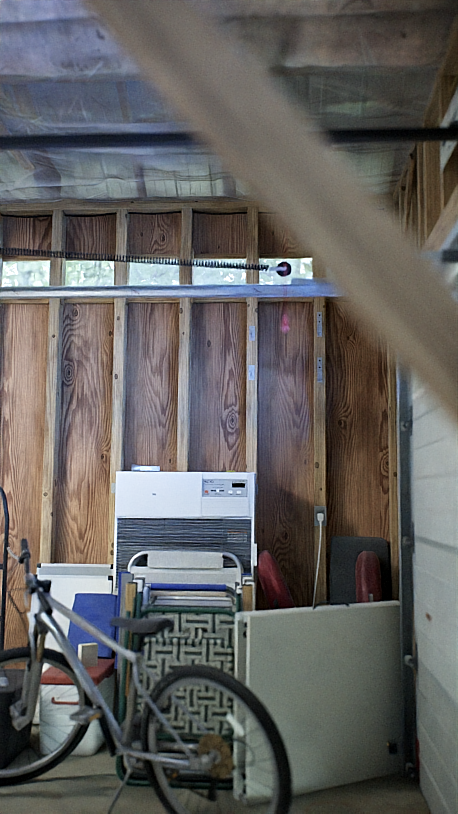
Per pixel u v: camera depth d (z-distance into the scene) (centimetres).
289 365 491.0
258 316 495.9
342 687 358.9
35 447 495.9
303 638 350.7
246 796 329.9
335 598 462.4
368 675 367.1
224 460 486.9
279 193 87.5
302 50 327.4
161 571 434.6
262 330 494.7
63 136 273.1
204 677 283.4
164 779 300.7
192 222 499.7
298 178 87.5
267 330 494.5
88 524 488.0
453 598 279.3
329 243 86.4
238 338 495.2
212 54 89.9
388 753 361.4
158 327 499.4
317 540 468.8
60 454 494.3
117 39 92.3
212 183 522.4
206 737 290.1
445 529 292.7
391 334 84.8
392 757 362.7
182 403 483.7
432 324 84.6
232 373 492.9
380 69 385.0
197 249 503.6
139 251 506.0
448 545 286.8
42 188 529.9
